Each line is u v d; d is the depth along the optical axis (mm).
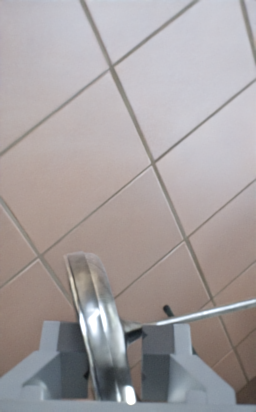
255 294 2527
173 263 2189
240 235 2300
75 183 1810
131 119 1805
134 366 2357
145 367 275
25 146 1669
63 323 285
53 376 273
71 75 1637
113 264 2044
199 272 2287
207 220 2174
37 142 1682
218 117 1970
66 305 2025
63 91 1647
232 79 1923
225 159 2074
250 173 2168
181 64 1800
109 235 1975
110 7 1602
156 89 1798
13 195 1723
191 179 2039
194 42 1786
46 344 275
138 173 1912
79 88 1667
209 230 2201
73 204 1843
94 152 1792
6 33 1496
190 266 2242
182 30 1747
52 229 1848
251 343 2685
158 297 2235
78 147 1756
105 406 239
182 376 268
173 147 1937
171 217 2076
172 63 1783
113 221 1955
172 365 272
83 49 1619
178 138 1927
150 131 1859
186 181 2032
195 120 1927
